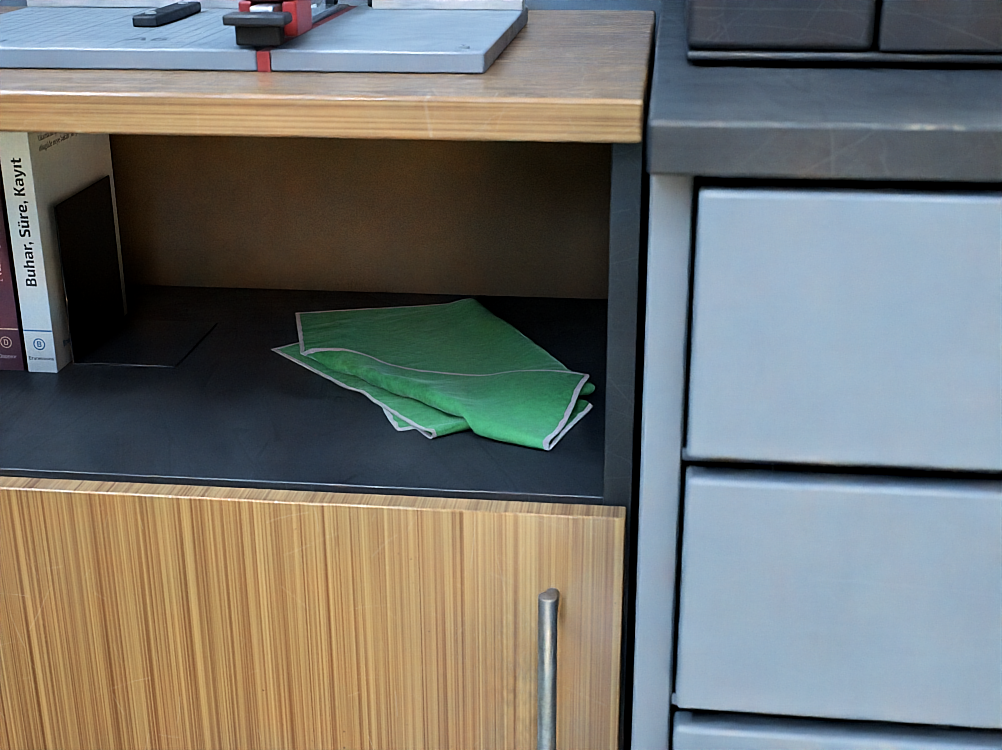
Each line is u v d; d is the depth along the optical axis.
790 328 0.634
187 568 0.918
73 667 0.958
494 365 1.102
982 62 0.726
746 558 0.678
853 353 0.635
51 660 0.958
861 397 0.642
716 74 0.725
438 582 0.898
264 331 1.190
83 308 1.130
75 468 0.930
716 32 0.737
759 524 0.671
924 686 0.691
